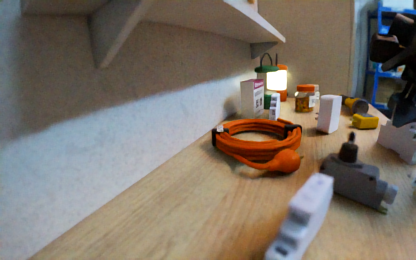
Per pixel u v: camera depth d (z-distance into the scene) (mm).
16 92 126
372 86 2105
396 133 262
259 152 288
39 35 134
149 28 259
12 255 118
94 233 176
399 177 207
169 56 309
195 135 414
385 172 225
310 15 645
